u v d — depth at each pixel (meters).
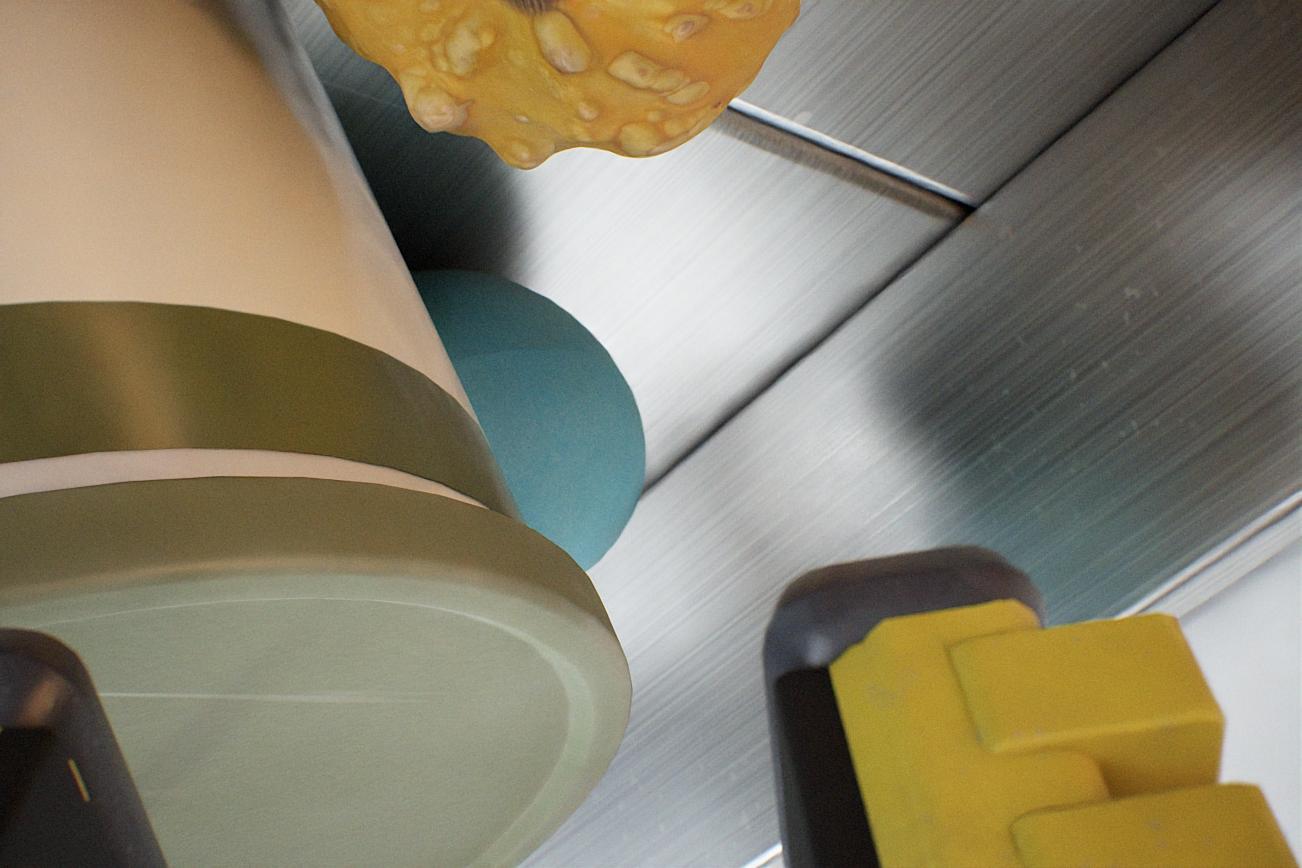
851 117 0.328
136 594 0.138
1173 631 0.083
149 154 0.172
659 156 0.316
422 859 0.220
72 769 0.091
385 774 0.192
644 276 0.346
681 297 0.357
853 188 0.348
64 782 0.090
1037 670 0.082
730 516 0.402
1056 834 0.075
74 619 0.137
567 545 0.296
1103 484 0.344
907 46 0.317
